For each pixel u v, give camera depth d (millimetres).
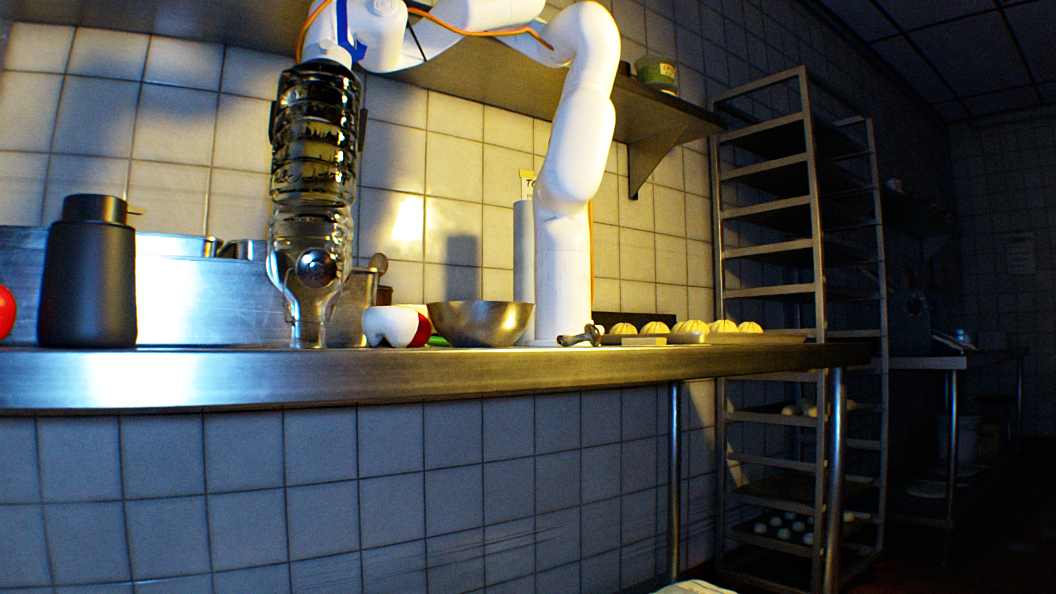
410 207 1275
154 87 948
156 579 916
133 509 905
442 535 1286
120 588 873
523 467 1431
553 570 1475
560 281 952
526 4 928
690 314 1852
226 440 1019
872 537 2374
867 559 1803
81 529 842
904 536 2334
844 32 2853
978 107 3673
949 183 3980
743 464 2011
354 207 1196
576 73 989
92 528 855
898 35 2869
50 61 819
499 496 1385
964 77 3244
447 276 1326
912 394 3156
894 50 3053
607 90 1001
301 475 1103
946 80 3335
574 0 1608
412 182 1280
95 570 849
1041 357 3486
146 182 944
